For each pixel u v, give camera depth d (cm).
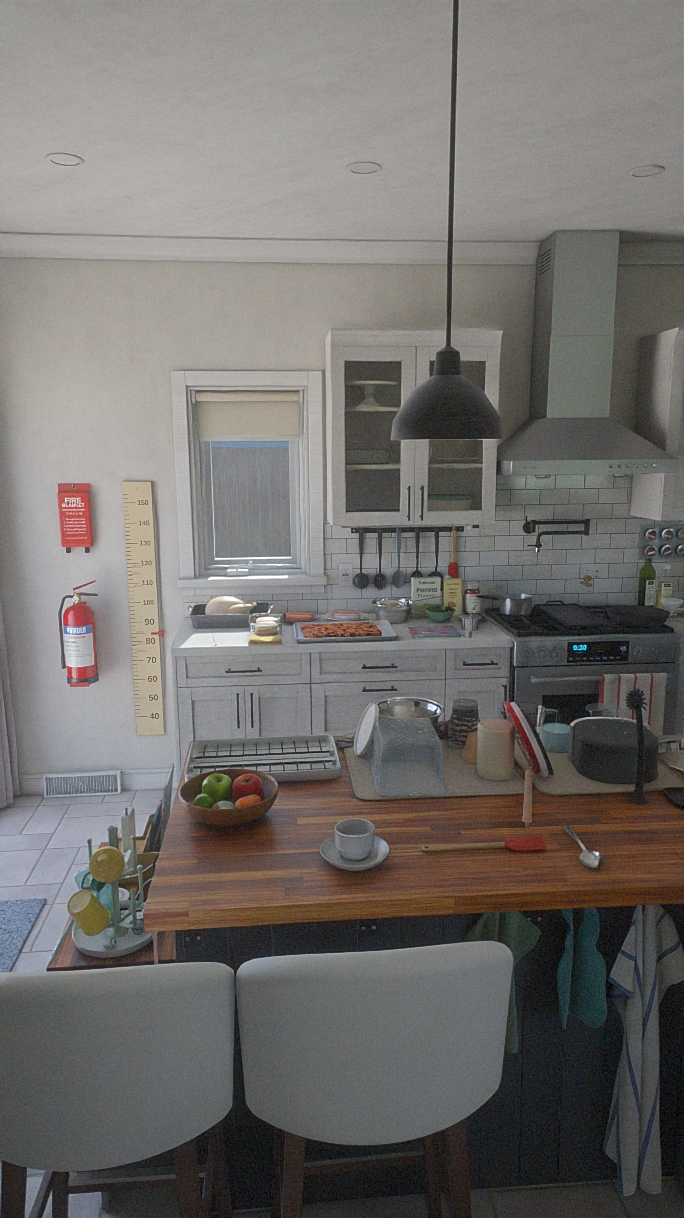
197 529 411.7
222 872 165.1
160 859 170.5
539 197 318.6
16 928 304.4
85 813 400.3
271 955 183.2
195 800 185.6
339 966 130.5
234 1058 187.3
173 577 408.3
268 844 176.3
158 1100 134.3
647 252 394.2
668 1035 196.0
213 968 136.7
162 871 165.7
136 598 407.0
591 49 201.6
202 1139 190.5
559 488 415.7
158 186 301.6
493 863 167.8
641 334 405.3
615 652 366.2
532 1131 197.8
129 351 386.2
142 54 201.9
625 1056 187.6
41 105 231.9
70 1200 198.2
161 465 397.4
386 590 418.0
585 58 206.1
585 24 189.8
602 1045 195.1
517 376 403.9
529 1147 198.6
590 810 191.8
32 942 297.9
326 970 130.6
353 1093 135.3
